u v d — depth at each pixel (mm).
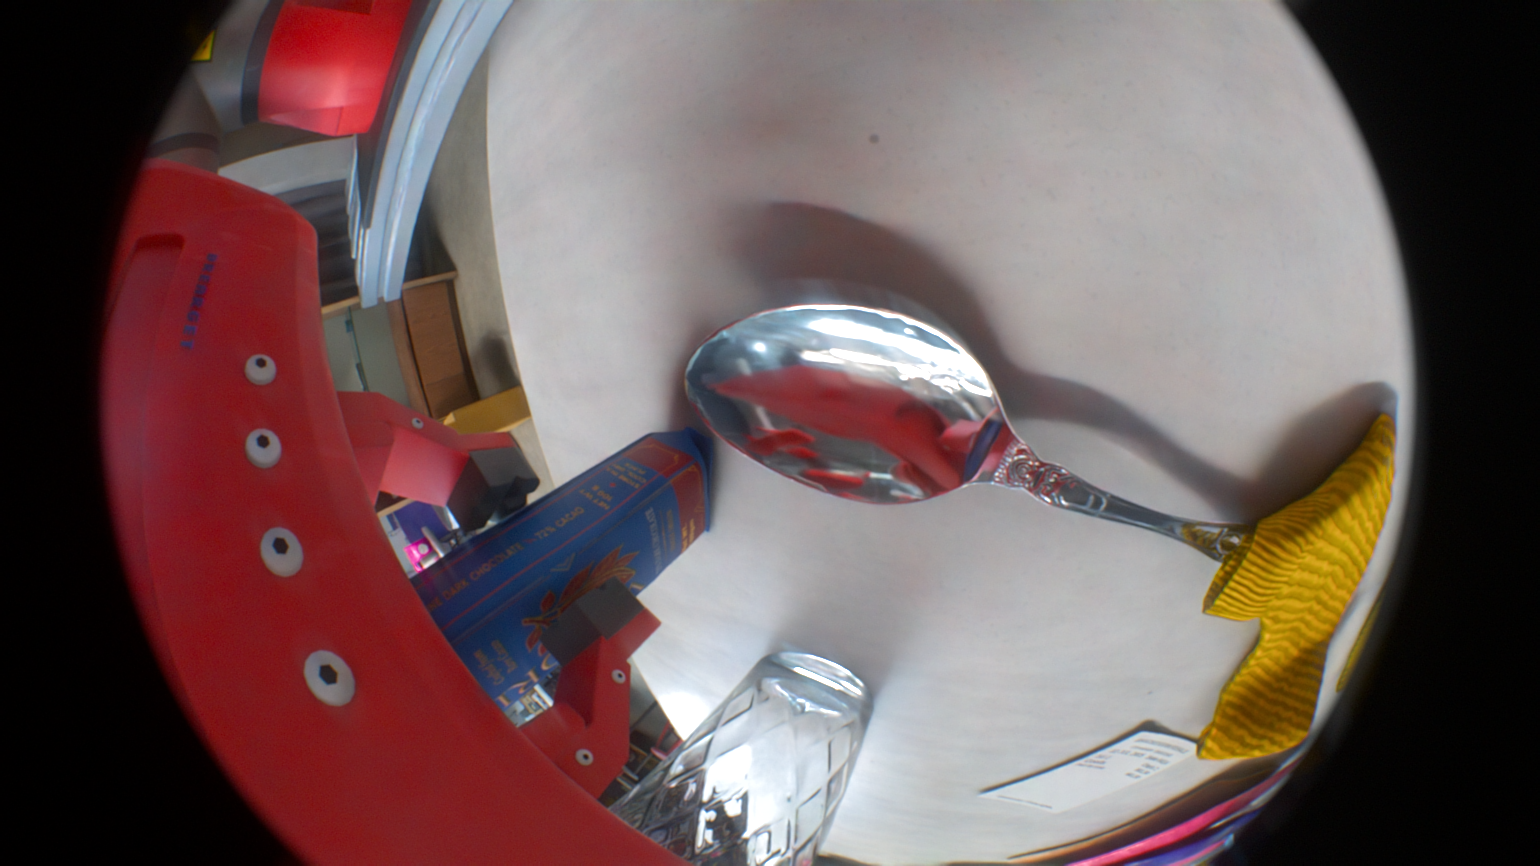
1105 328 61
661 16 80
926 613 104
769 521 121
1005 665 95
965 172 65
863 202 78
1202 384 50
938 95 61
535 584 68
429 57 98
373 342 1895
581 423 154
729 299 102
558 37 97
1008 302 70
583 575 78
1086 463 70
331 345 1609
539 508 87
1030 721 96
